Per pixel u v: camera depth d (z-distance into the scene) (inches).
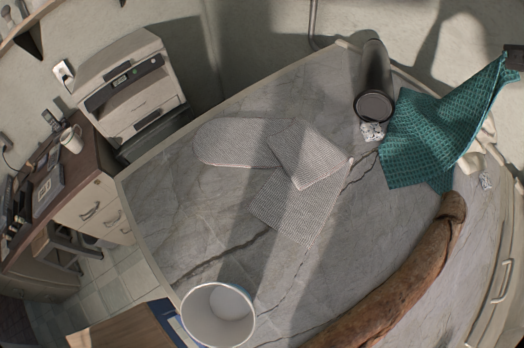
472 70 9.04
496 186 6.41
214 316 5.06
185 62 45.64
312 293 5.78
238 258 6.91
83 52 24.59
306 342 4.11
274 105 12.27
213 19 39.43
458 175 7.91
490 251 3.94
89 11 20.43
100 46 26.94
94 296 26.89
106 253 36.27
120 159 28.56
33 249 16.73
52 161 20.48
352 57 16.36
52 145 23.79
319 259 6.66
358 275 5.96
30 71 15.98
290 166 8.88
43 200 15.23
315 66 15.15
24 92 16.45
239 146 10.26
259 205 8.23
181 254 6.96
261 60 36.28
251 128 11.00
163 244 7.20
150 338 6.95
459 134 6.64
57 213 17.36
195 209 8.30
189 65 47.12
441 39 10.50
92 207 23.25
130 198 8.59
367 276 5.85
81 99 18.83
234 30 36.41
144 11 29.39
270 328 4.93
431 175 7.80
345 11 17.42
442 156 7.55
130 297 29.60
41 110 21.88
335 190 8.41
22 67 13.82
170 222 7.88
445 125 8.12
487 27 5.31
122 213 29.75
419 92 12.00
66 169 20.18
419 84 13.23
